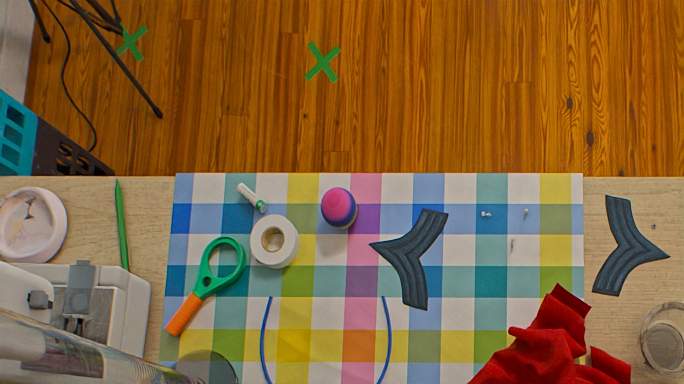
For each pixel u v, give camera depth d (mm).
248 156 1711
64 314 682
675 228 765
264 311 756
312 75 1743
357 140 1714
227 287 761
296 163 1706
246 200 777
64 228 766
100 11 1637
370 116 1723
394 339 749
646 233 765
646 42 1744
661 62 1735
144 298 739
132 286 716
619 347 744
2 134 1330
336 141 1714
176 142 1720
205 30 1770
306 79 1742
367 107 1728
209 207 777
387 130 1717
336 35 1761
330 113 1727
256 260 751
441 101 1727
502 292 755
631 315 750
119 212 769
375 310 754
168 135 1724
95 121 1733
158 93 1743
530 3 1767
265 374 739
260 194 778
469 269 760
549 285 756
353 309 755
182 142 1720
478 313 752
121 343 700
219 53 1758
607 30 1752
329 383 742
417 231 767
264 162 1708
